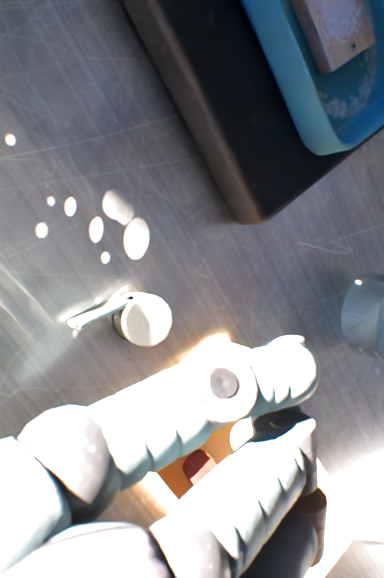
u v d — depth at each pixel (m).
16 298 0.255
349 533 0.368
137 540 0.079
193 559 0.079
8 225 0.250
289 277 0.346
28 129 0.251
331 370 0.374
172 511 0.092
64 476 0.083
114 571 0.073
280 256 0.341
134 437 0.091
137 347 0.292
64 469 0.084
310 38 0.284
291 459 0.108
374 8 0.314
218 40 0.264
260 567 0.102
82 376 0.276
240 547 0.086
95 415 0.093
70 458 0.085
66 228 0.265
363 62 0.313
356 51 0.293
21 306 0.256
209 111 0.266
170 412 0.097
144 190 0.286
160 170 0.290
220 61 0.266
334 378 0.377
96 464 0.086
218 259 0.315
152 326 0.266
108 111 0.271
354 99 0.312
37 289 0.260
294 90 0.274
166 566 0.078
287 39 0.256
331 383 0.375
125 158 0.278
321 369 0.369
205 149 0.287
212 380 0.102
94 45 0.265
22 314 0.257
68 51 0.258
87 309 0.274
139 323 0.262
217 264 0.315
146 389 0.099
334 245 0.365
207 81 0.263
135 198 0.283
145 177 0.285
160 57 0.266
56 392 0.269
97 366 0.280
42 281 0.261
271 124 0.286
